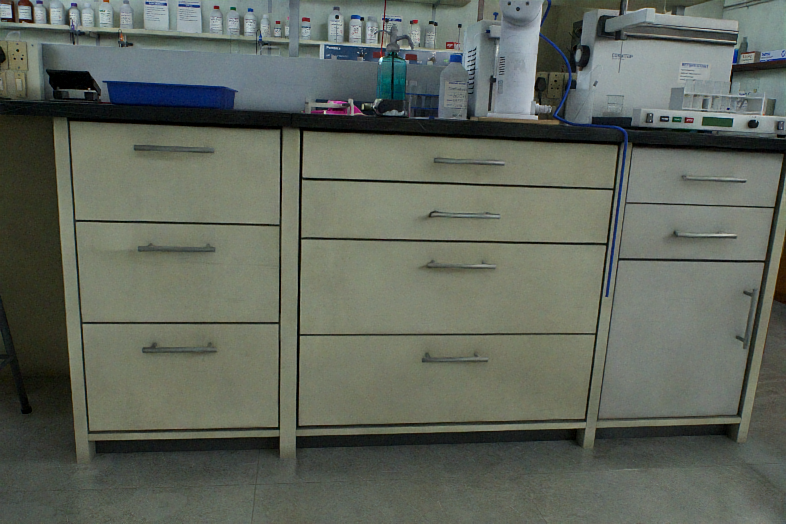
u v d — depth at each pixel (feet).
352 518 4.669
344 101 6.088
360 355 5.316
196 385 5.172
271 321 5.141
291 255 5.042
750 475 5.503
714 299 5.716
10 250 6.471
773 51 12.723
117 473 5.079
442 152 5.028
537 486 5.196
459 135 6.865
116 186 4.735
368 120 4.794
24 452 5.305
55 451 5.348
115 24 13.250
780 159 5.498
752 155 5.451
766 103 13.346
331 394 5.358
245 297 5.066
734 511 4.966
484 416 5.612
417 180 5.050
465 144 5.040
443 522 4.674
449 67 5.841
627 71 6.081
